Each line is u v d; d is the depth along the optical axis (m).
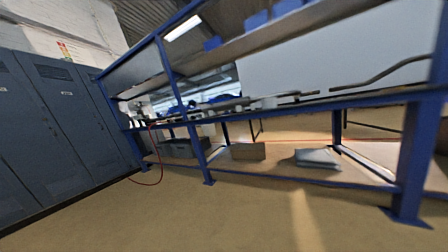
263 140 2.106
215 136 3.215
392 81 0.916
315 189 0.767
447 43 0.321
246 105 0.768
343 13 0.494
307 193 0.743
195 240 0.560
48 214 0.905
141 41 0.779
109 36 1.799
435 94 0.368
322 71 1.068
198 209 0.746
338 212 0.591
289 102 1.275
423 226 0.476
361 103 0.445
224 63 0.786
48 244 0.657
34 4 1.235
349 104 0.460
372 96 0.427
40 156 0.890
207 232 0.590
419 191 0.459
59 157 0.966
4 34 1.072
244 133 3.023
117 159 1.308
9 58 0.830
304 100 1.212
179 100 0.807
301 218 0.589
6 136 0.788
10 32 1.098
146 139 2.109
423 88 0.360
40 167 0.885
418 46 0.816
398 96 0.401
